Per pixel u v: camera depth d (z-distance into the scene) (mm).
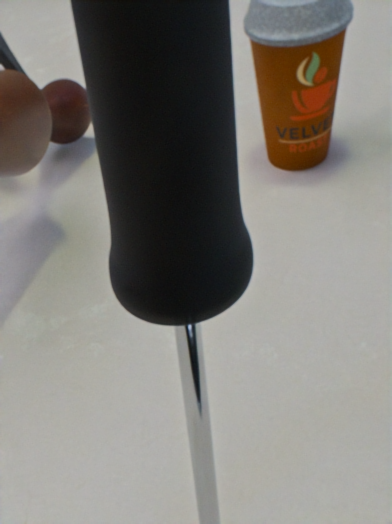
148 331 503
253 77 708
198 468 252
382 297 476
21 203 647
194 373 224
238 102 682
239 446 422
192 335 215
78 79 788
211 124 164
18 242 608
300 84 536
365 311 471
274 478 403
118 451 439
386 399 421
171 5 145
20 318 542
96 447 445
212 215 177
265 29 521
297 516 384
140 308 194
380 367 438
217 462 418
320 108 552
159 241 180
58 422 465
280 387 445
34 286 564
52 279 565
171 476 419
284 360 458
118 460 435
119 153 169
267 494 397
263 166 604
